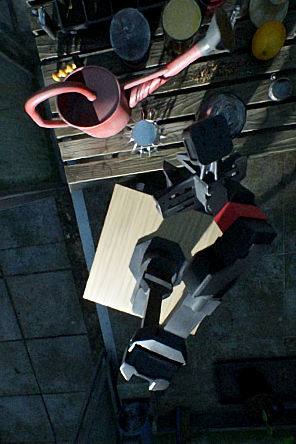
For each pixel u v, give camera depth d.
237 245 0.272
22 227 1.531
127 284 0.887
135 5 0.504
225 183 0.302
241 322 1.591
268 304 1.544
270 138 0.569
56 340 1.738
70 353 1.759
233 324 1.599
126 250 0.853
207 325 1.614
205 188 0.310
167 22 0.434
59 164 1.291
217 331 1.621
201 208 1.265
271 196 1.372
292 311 1.545
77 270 1.575
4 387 1.887
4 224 1.534
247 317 1.578
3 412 1.957
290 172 1.332
